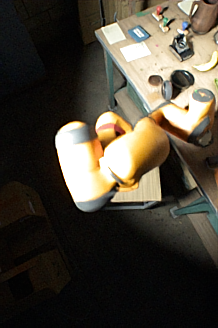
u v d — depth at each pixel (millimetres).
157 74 1085
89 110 2066
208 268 1606
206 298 1545
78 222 1778
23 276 1563
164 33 1164
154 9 1225
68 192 1855
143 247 1688
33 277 1231
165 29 1148
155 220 1741
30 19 1976
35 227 1787
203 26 1080
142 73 1092
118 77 2154
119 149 450
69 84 2169
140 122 582
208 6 987
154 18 1203
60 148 467
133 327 1523
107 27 1202
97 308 1578
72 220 1786
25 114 2104
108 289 1614
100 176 477
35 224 1677
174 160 1484
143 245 1693
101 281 1635
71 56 2276
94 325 1544
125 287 1610
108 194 488
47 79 2208
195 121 638
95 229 1753
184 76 1053
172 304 1551
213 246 1433
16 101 2158
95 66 2213
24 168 1943
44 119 2072
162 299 1566
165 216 1745
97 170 473
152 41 1152
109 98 1890
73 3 1811
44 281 1221
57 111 2087
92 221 1773
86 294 1613
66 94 2136
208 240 1447
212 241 1443
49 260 1341
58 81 2190
